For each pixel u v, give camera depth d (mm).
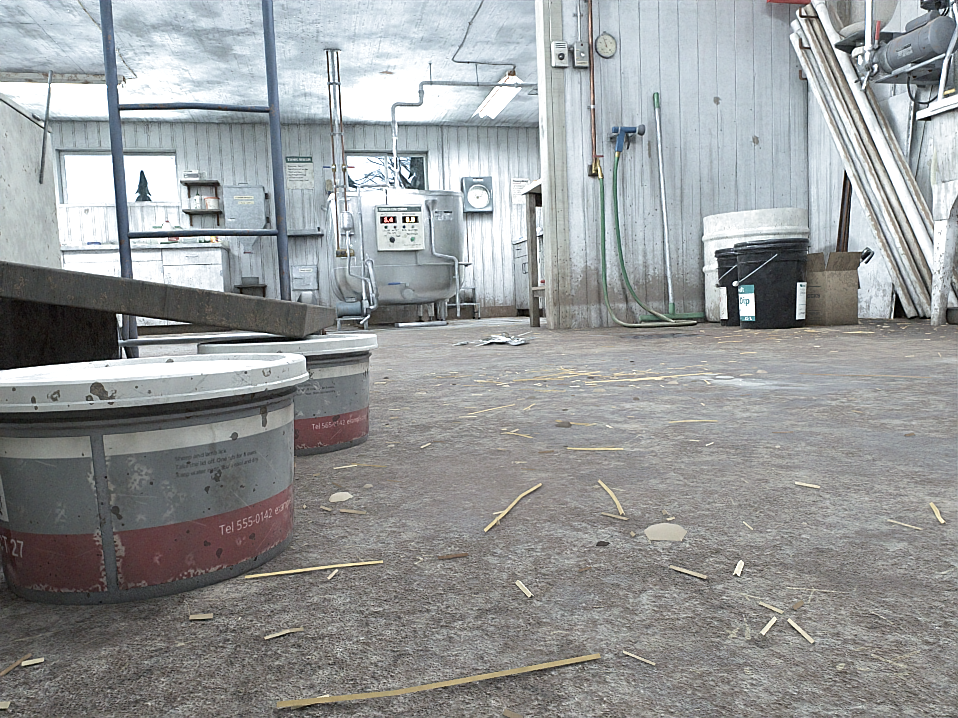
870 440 709
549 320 4069
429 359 2090
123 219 1620
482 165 8411
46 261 1684
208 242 7512
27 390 355
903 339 2074
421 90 6116
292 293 8034
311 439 753
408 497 569
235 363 491
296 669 302
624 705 264
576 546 438
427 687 277
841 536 436
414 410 1055
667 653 302
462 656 307
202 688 289
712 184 4168
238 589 393
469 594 372
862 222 3763
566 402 1070
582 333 3362
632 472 620
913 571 377
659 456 678
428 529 485
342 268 5954
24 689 295
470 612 350
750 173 4217
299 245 8015
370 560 429
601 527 473
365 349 783
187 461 385
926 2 3053
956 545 413
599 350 2161
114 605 378
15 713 277
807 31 3881
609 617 338
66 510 371
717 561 404
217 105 1637
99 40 5337
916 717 249
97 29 5136
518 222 8554
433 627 336
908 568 382
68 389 354
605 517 495
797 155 4278
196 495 390
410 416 998
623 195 4053
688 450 699
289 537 464
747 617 332
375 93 6937
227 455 400
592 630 326
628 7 3982
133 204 7602
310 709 271
